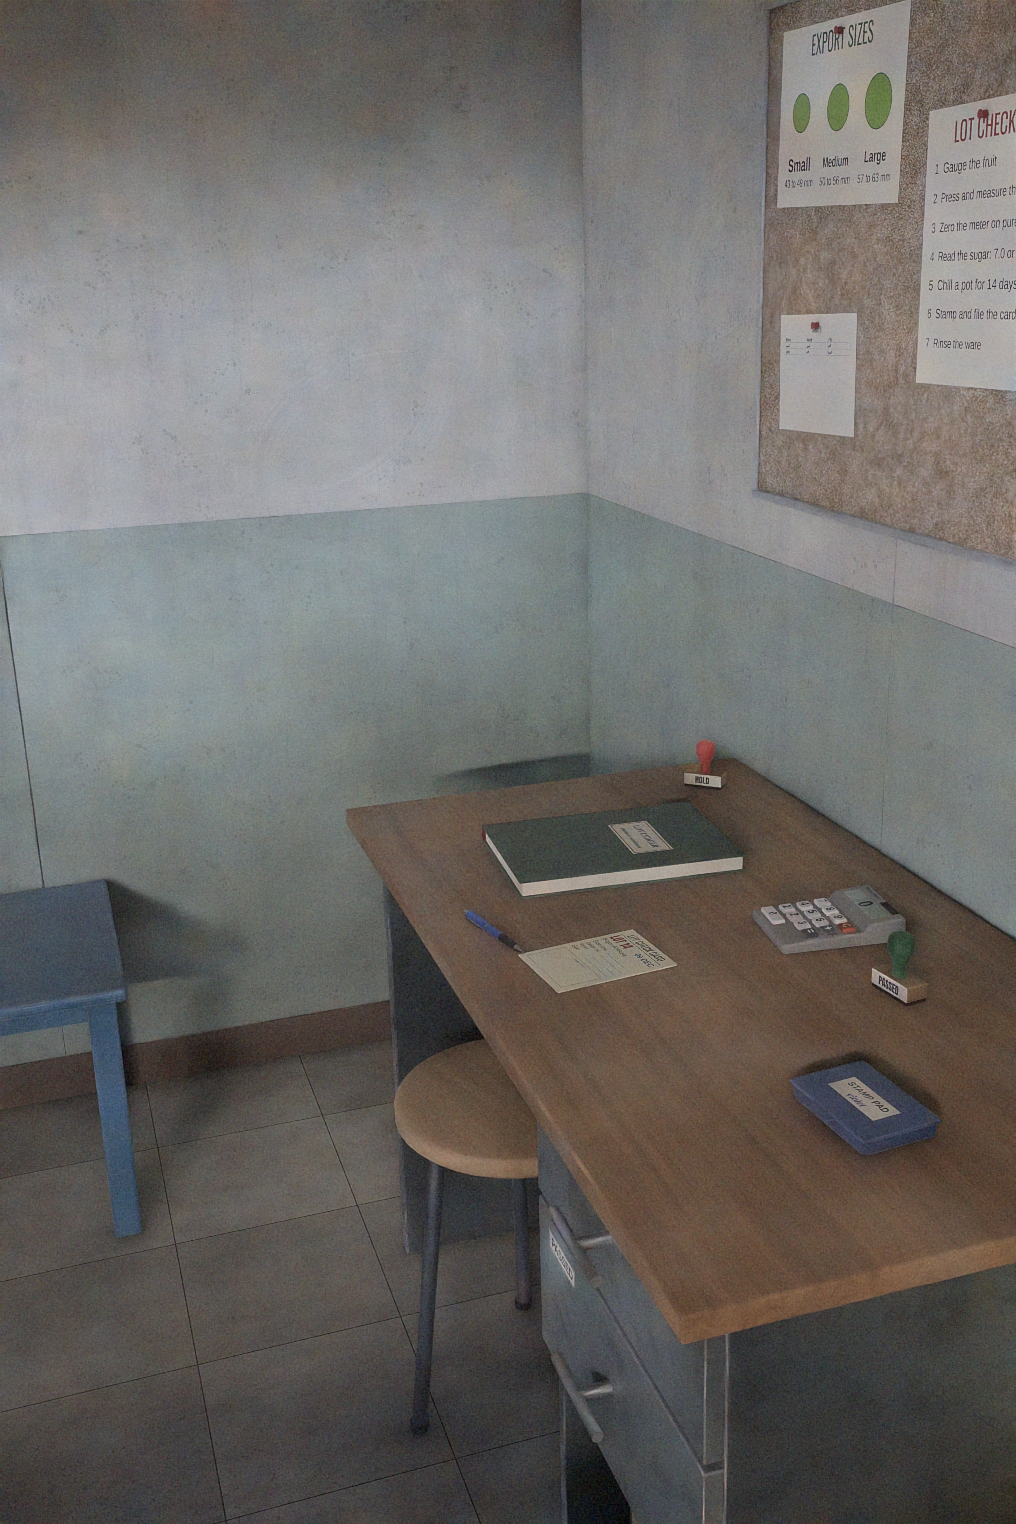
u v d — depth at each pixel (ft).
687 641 8.312
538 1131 5.109
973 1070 4.818
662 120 7.828
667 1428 4.229
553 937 5.843
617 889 6.270
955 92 5.412
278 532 8.997
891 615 6.301
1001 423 5.379
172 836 9.331
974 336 5.465
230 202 8.397
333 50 8.340
